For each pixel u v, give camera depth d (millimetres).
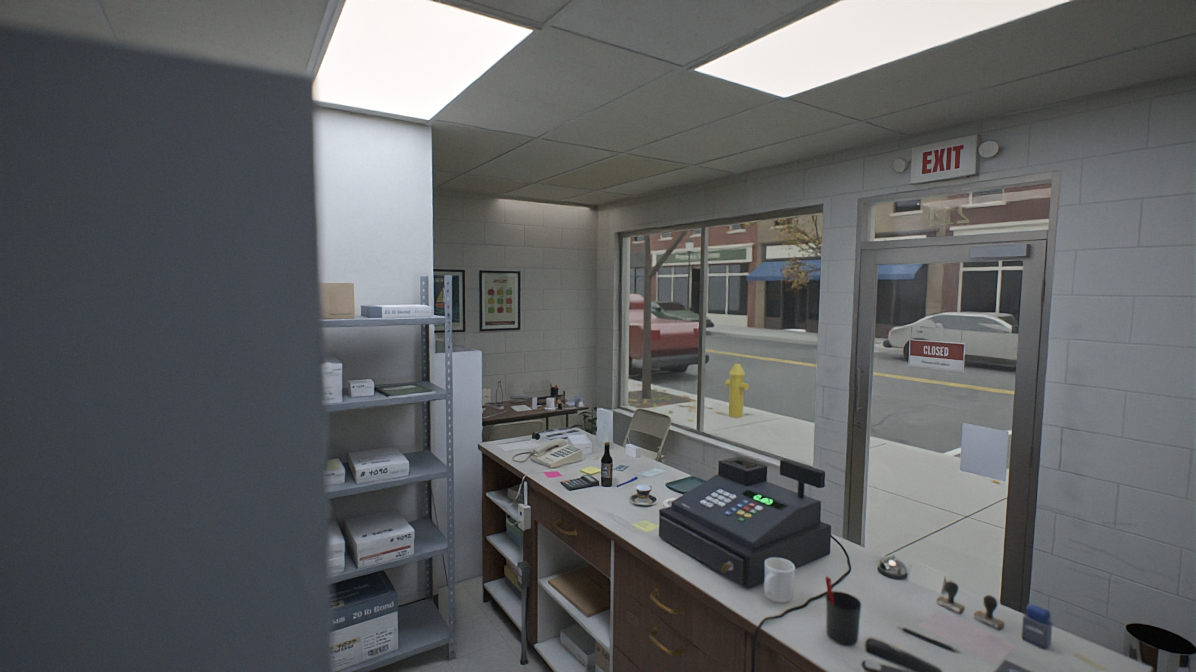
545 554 2639
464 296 4911
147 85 448
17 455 427
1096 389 2406
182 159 462
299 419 518
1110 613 2392
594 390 5779
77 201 433
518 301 5206
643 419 4764
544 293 5374
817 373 3567
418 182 2886
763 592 1609
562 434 3233
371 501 2867
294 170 501
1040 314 2568
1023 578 2658
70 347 437
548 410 4820
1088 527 2445
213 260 477
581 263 5583
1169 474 2224
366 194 2750
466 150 3438
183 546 482
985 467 2796
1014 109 2578
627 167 3884
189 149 464
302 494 523
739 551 1642
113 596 461
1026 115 2583
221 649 501
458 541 3386
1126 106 2294
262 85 485
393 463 2523
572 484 2442
